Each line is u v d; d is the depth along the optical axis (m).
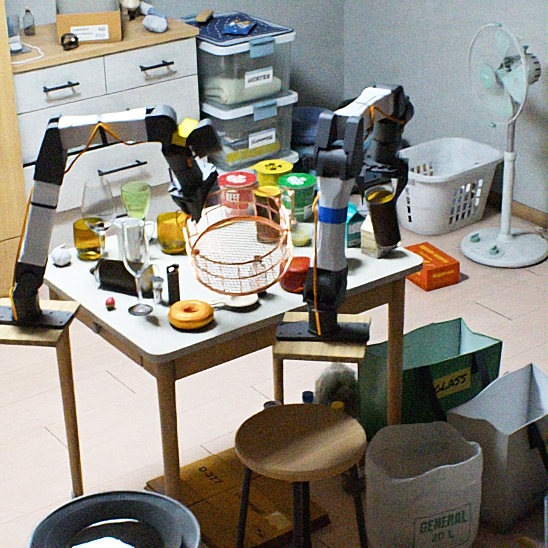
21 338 2.827
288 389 4.045
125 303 3.005
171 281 2.962
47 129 2.676
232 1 5.413
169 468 2.961
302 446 2.934
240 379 4.109
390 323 3.243
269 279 3.098
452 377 3.612
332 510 3.469
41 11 4.922
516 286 4.650
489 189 5.152
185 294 3.038
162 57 4.781
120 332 2.878
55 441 3.813
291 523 3.371
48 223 2.789
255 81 4.967
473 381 3.652
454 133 5.403
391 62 5.609
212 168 2.823
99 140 2.714
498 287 4.647
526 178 5.129
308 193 3.366
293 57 5.700
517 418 3.611
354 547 3.323
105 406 3.984
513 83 4.533
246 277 2.782
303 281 3.012
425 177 4.897
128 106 4.767
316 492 3.545
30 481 3.631
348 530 3.388
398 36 5.525
